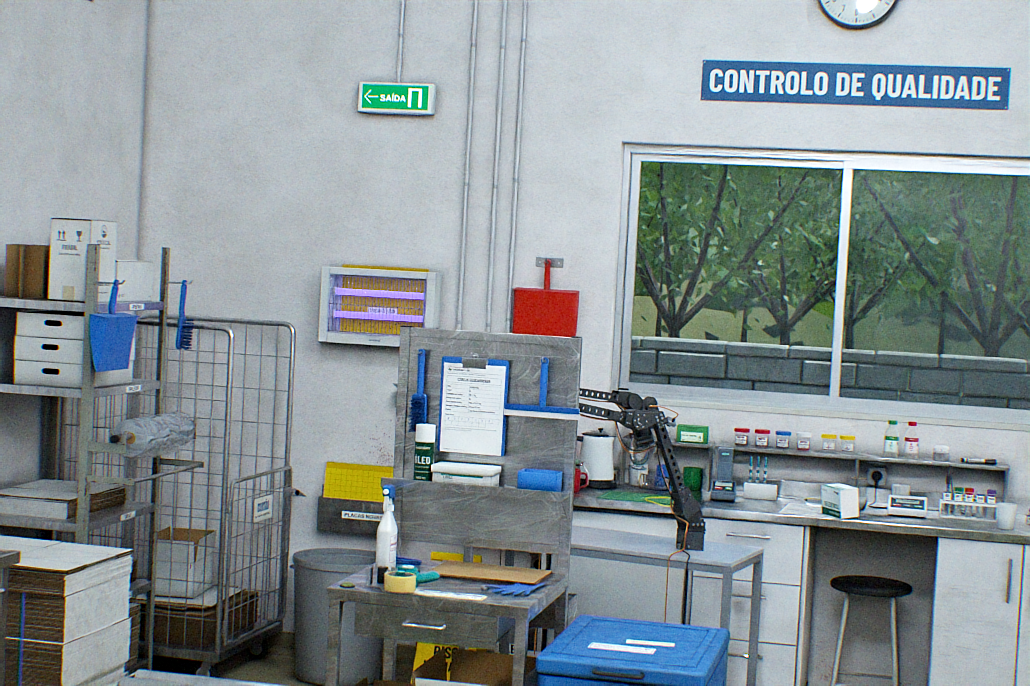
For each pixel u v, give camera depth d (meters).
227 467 7.205
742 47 7.435
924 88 7.269
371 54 7.804
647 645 5.487
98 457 7.827
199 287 8.027
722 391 7.629
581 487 7.185
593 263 7.611
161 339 7.192
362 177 7.834
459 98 7.721
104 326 6.416
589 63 7.585
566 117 7.616
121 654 6.366
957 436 7.290
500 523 5.925
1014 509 6.743
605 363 7.614
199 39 7.986
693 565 6.232
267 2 7.906
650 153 7.658
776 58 7.404
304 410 7.933
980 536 6.679
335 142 7.856
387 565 5.736
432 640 5.330
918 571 7.345
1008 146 7.205
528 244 7.673
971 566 6.702
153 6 8.031
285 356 7.857
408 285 7.788
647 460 7.587
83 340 6.602
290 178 7.910
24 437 7.164
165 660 7.745
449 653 7.172
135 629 7.132
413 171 7.779
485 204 7.711
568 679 5.247
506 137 7.679
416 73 7.761
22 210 7.032
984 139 7.225
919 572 7.344
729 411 7.500
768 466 7.471
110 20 7.675
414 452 5.985
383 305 7.710
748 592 6.898
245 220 7.966
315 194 7.886
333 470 7.902
